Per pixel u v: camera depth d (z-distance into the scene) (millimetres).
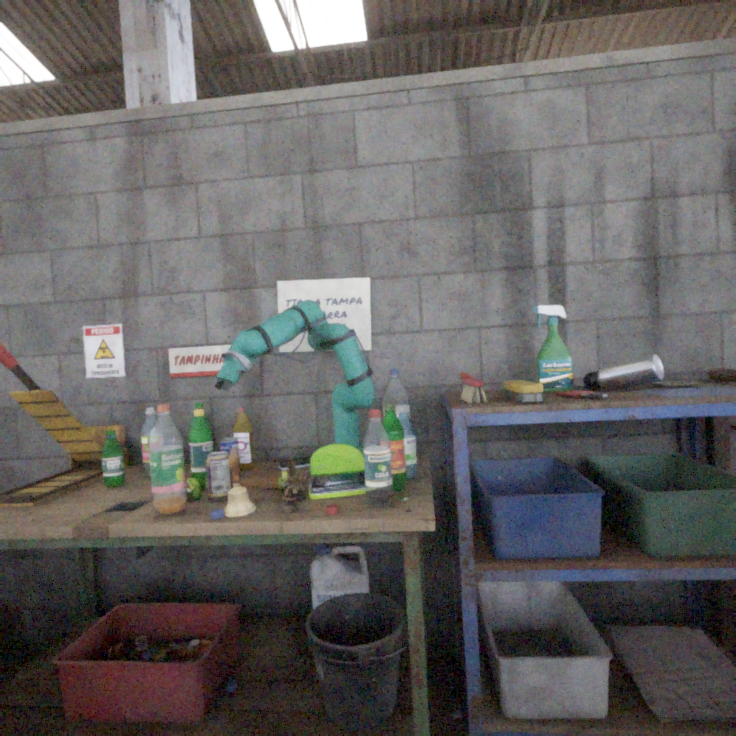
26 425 1864
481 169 1660
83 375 1833
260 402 1767
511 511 1214
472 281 1676
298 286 1730
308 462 1632
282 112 1722
